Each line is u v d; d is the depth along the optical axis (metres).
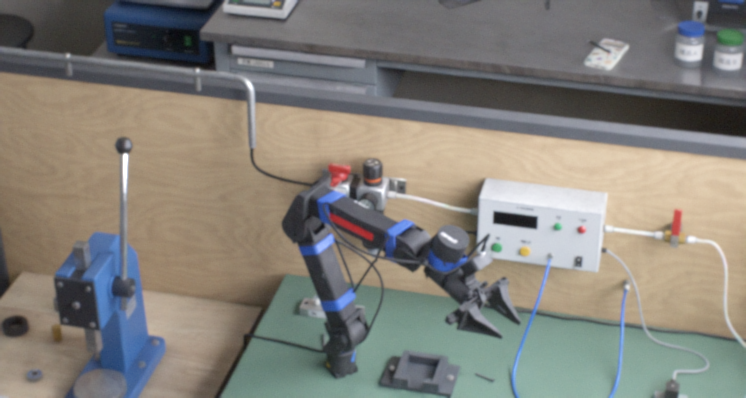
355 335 2.983
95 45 5.320
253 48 4.341
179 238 3.412
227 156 3.256
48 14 5.300
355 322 2.997
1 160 3.421
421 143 3.114
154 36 4.734
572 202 3.032
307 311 3.226
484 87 5.018
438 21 4.407
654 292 3.166
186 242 3.413
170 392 3.182
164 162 3.308
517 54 4.216
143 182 3.352
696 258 3.096
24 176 3.429
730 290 3.116
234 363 3.280
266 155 3.229
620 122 4.960
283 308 3.258
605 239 3.127
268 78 4.393
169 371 3.244
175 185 3.334
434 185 3.162
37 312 3.432
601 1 4.525
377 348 3.134
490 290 2.768
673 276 3.133
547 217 3.032
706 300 3.144
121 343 3.147
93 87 3.248
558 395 2.999
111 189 3.386
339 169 3.144
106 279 2.975
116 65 3.152
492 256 3.117
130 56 4.838
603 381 3.037
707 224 3.046
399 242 2.770
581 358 3.102
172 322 3.397
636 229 3.095
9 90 3.309
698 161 2.975
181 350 3.308
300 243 2.932
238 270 3.419
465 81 5.024
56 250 3.525
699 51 4.106
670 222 3.065
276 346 3.141
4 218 3.512
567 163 3.052
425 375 3.040
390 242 2.780
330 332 2.998
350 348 2.986
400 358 3.088
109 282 2.984
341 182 3.149
